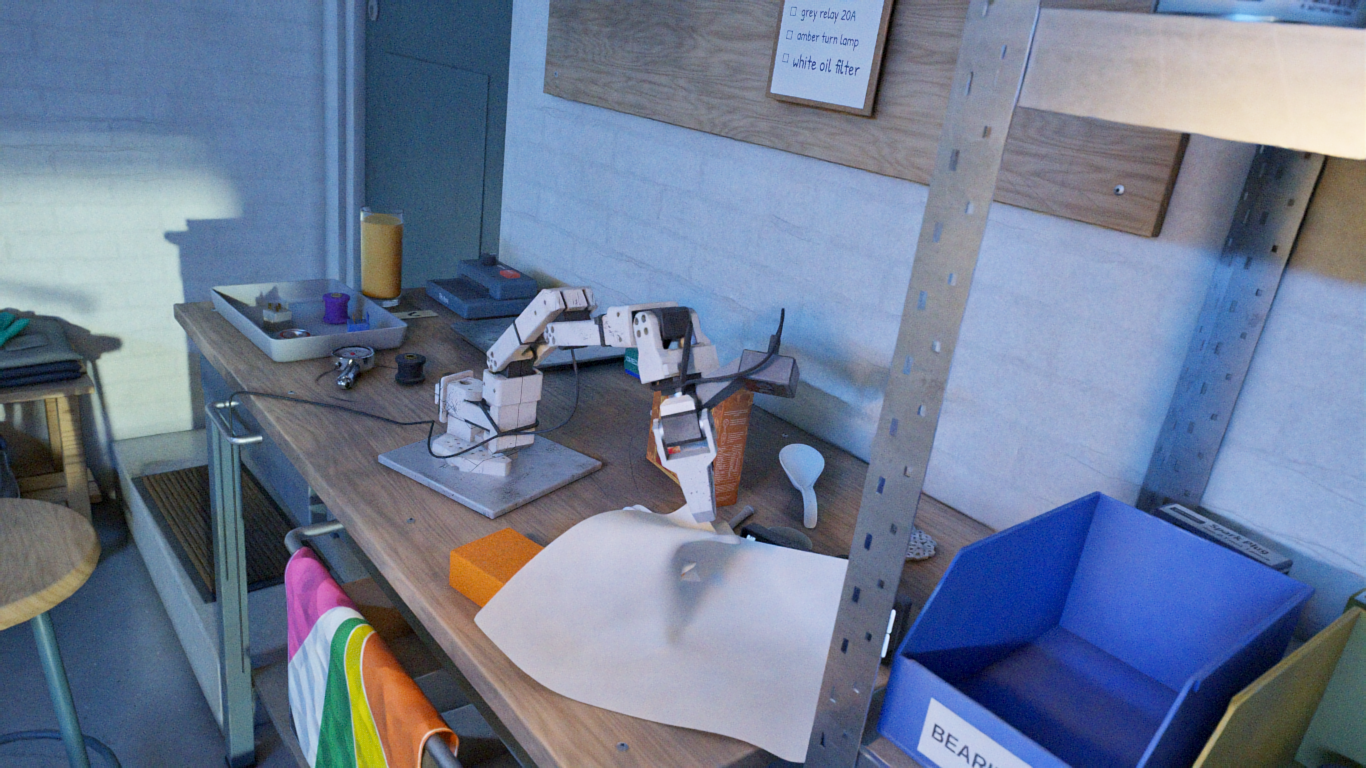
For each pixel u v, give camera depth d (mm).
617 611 720
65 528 1220
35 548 1171
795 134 1154
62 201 2162
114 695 1806
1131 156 843
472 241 1996
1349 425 756
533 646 689
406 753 722
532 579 692
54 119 2098
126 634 1975
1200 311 788
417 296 1562
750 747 653
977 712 553
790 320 1229
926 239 505
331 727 862
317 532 957
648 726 661
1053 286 938
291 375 1177
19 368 1960
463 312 1461
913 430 528
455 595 779
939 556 945
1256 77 376
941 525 1010
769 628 779
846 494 1053
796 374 733
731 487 984
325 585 858
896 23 1019
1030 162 919
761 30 1175
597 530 702
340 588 863
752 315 1284
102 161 2184
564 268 1641
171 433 2489
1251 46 376
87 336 2293
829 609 774
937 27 980
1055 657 717
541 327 855
